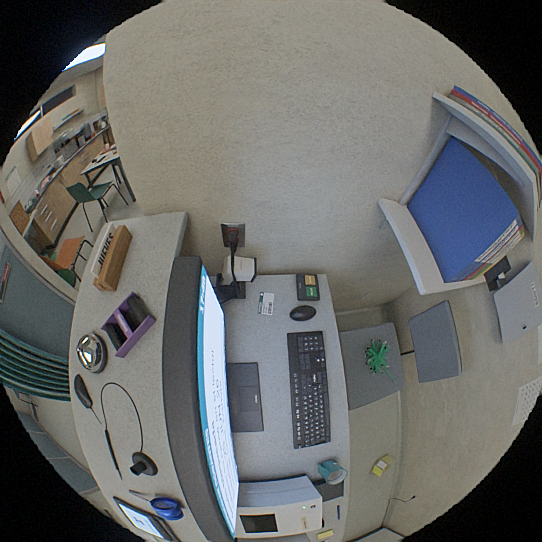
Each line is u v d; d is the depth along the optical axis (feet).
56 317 2.179
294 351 2.015
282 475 1.251
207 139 0.963
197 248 2.000
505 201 0.375
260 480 1.167
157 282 1.092
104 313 0.914
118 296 0.994
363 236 2.056
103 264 0.915
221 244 1.991
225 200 1.471
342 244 2.180
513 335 0.806
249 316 2.196
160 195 1.287
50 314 1.950
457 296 2.531
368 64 0.454
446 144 0.812
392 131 0.889
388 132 0.905
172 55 0.342
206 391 0.740
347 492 1.037
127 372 0.781
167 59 0.356
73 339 0.745
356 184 1.389
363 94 0.678
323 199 1.546
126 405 0.672
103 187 4.548
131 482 0.319
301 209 1.646
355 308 4.892
